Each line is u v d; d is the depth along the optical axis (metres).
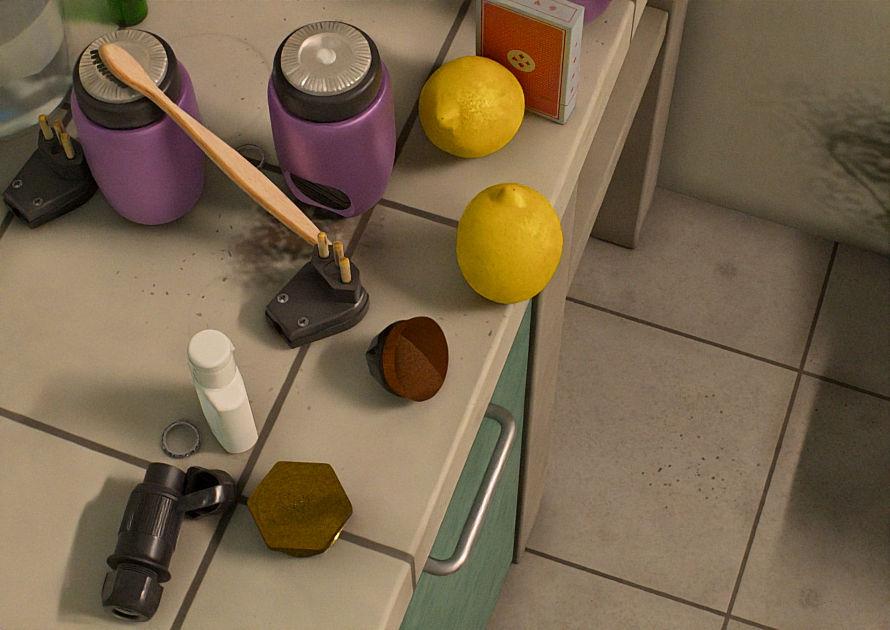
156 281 0.906
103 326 0.891
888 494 1.680
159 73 0.824
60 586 0.814
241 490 0.841
